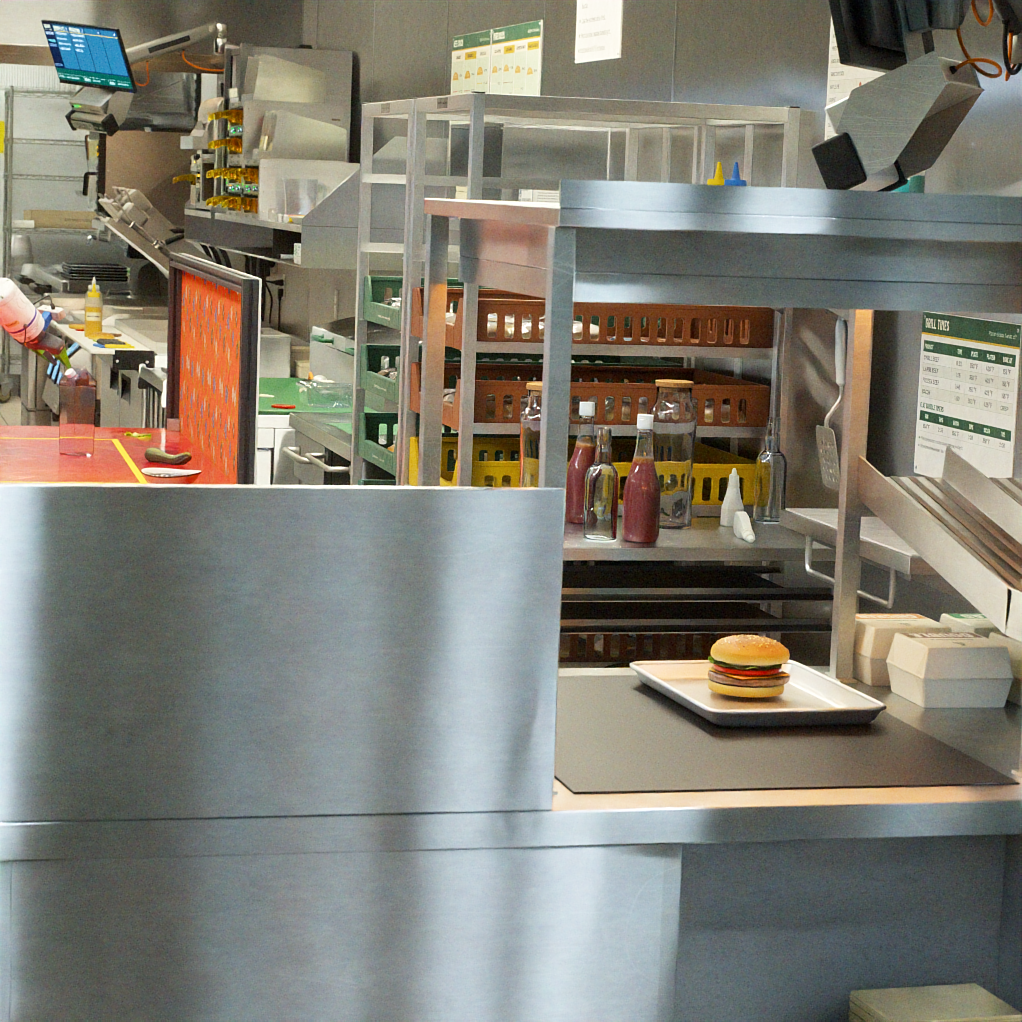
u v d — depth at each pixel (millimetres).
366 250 6362
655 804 2823
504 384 5359
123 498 2623
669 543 4992
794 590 5088
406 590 2708
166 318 11426
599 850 2800
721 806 2827
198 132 10830
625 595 4987
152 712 2659
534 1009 2805
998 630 3591
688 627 5015
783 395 5391
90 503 2616
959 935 3233
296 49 10048
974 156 4664
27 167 17832
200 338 7781
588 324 5388
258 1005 2729
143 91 14462
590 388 5407
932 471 4822
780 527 5297
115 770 2657
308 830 2713
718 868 3141
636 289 2892
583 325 5385
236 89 10146
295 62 10053
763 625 5072
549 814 2777
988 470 4589
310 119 9343
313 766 2708
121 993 2691
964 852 3220
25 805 2639
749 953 3166
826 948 3190
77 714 2640
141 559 2636
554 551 2742
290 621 2682
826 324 5187
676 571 5314
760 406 5504
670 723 3241
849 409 3540
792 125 5410
